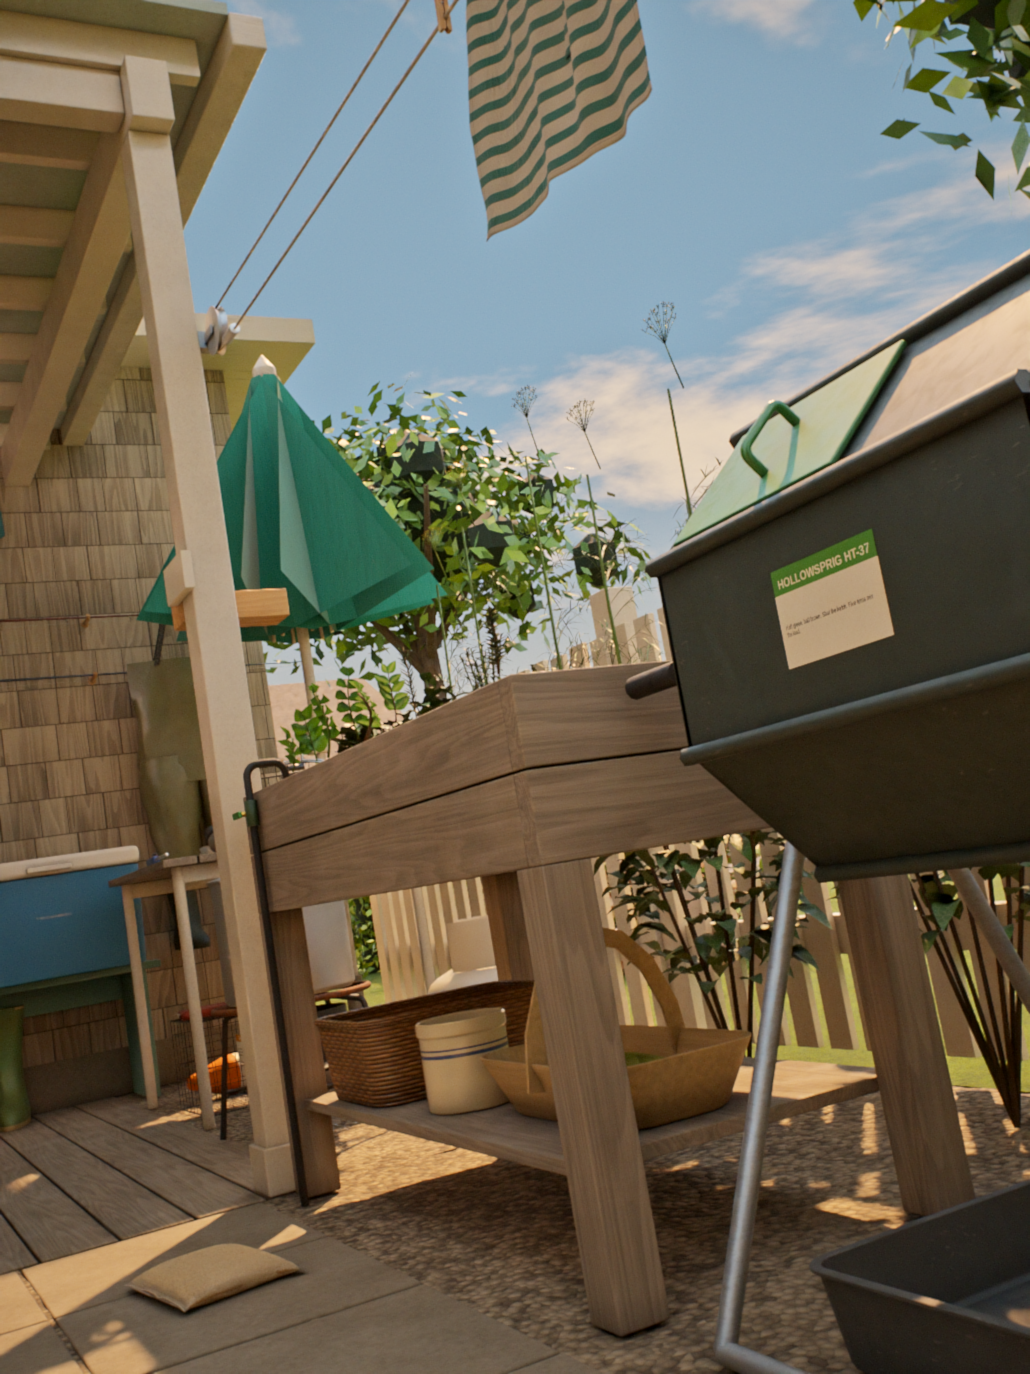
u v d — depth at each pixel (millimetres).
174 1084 4809
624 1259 1548
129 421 5249
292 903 2463
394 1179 2585
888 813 1359
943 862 1354
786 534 1312
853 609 1237
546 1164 1697
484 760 1713
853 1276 1303
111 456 5189
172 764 4876
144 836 4957
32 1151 3746
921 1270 1417
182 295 2893
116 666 5035
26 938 4309
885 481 1189
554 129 1561
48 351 3968
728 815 1739
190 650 2822
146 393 5304
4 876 4308
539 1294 1743
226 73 3037
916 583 1166
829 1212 1888
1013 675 1067
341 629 4561
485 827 1727
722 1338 1394
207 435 2854
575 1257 1885
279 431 4317
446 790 1824
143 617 4228
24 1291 2207
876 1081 1847
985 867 2076
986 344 1174
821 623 1277
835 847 1475
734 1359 1365
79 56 2880
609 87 1489
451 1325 1669
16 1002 4595
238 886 2692
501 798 1680
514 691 1631
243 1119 3679
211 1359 1699
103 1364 1754
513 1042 2390
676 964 2999
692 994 3355
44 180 3463
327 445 4430
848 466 1208
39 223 3575
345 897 2211
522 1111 1981
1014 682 1079
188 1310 1931
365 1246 2131
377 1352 1618
